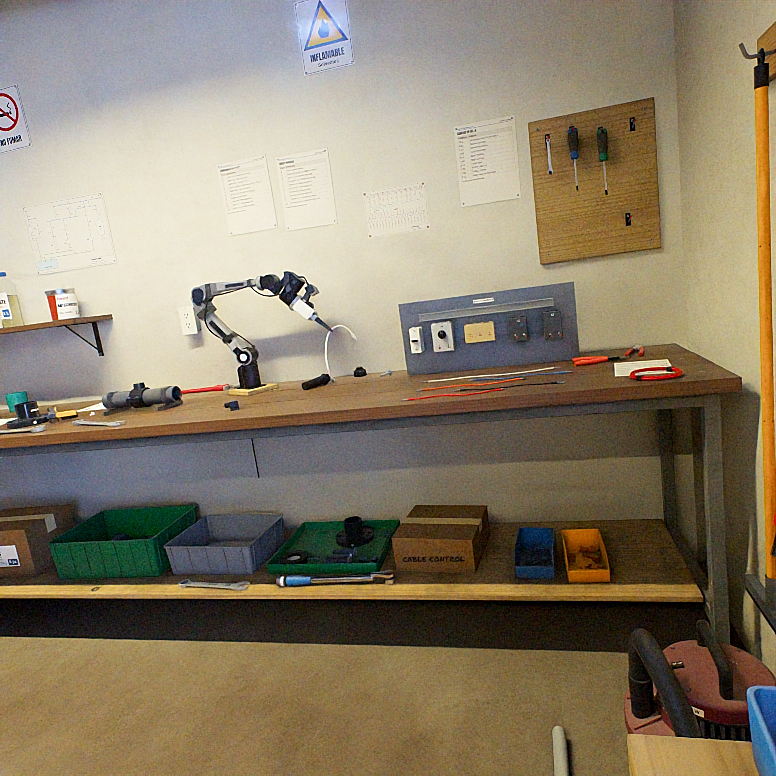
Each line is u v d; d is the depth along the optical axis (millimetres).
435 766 1417
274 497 2505
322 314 2287
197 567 2129
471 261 2112
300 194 2208
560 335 1844
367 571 1970
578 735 1451
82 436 1853
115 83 2297
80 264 2495
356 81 2081
